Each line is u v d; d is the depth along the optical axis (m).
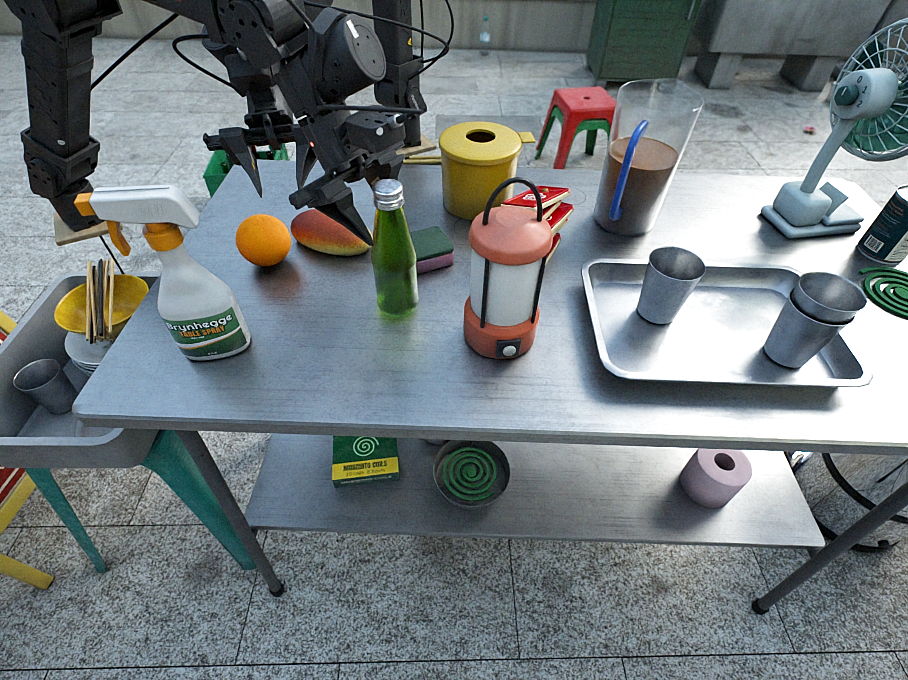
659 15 2.872
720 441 0.566
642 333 0.669
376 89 0.913
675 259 0.664
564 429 0.565
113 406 0.574
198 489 0.974
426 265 0.737
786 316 0.596
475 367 0.624
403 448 1.063
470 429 0.565
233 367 0.617
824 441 0.563
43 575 1.126
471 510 0.973
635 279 0.738
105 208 0.470
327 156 0.549
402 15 0.822
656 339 0.662
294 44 0.487
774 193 0.923
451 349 0.644
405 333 0.662
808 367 0.634
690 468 0.980
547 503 0.985
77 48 0.585
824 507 1.222
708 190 0.925
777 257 0.791
